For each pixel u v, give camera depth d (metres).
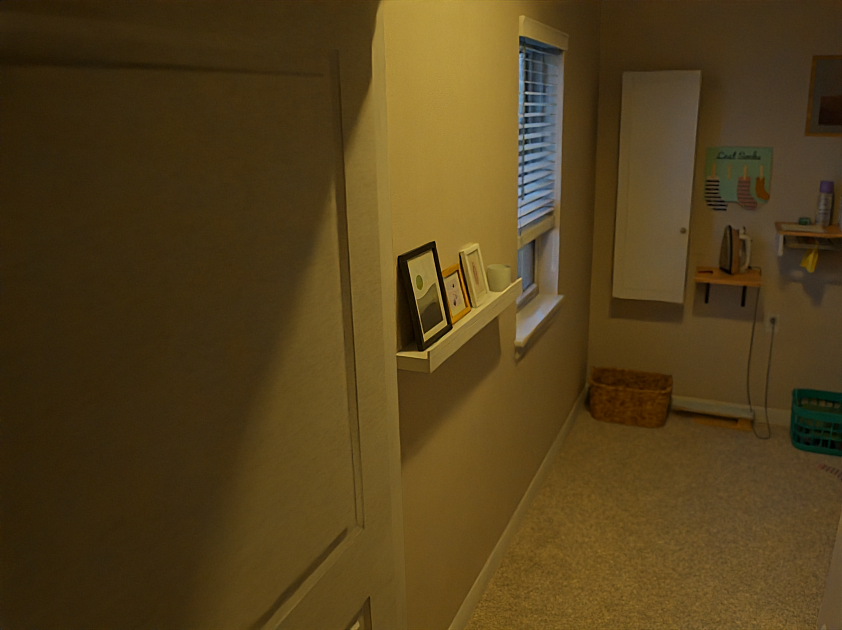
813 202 3.511
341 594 1.305
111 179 0.729
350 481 1.319
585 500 3.200
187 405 0.873
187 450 0.880
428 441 1.962
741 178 3.607
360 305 1.267
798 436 3.726
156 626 0.852
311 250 1.103
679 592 2.553
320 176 1.106
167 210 0.809
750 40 3.430
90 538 0.746
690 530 2.935
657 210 3.680
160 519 0.845
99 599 0.763
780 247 3.359
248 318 0.972
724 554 2.762
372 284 1.303
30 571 0.677
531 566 2.742
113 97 0.719
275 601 1.101
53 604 0.705
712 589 2.559
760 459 3.505
